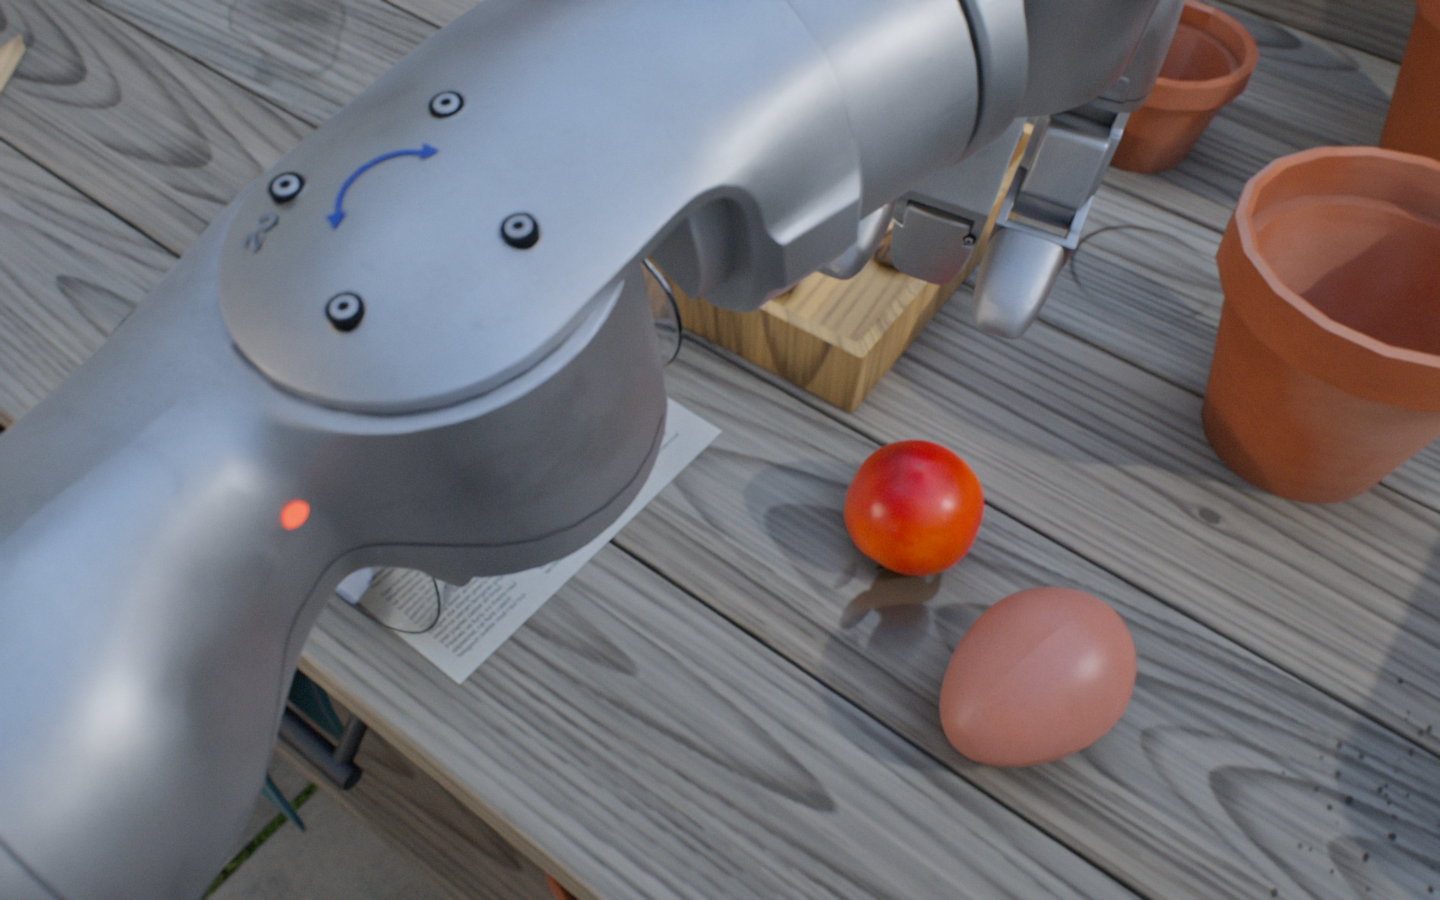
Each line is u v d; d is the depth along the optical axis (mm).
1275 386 481
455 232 168
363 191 173
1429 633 487
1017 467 540
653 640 482
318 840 1288
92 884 146
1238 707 466
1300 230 520
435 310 165
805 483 533
